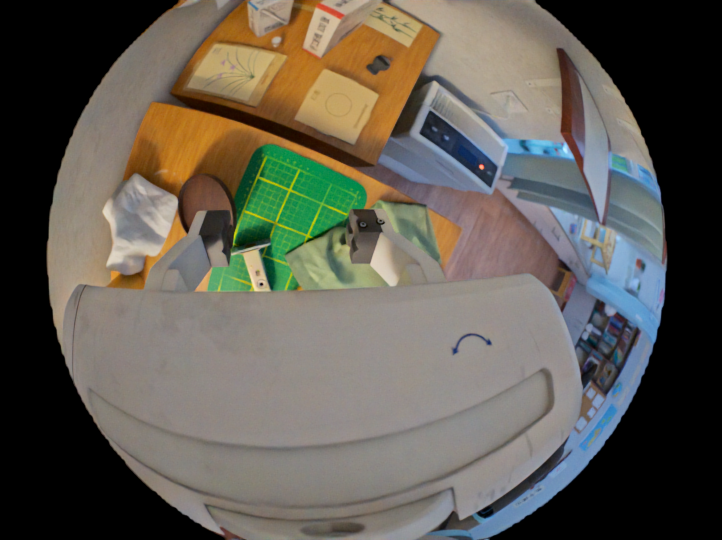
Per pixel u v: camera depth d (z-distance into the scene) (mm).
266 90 310
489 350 57
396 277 98
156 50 126
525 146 770
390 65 323
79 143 69
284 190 329
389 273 100
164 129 238
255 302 56
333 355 51
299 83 323
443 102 541
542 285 79
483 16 220
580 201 473
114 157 194
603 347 1578
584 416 1321
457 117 565
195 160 275
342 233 356
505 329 62
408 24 319
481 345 58
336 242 354
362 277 408
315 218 355
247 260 324
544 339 61
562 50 146
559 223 1051
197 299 52
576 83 170
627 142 176
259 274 352
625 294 933
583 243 1168
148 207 249
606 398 1090
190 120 251
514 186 738
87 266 184
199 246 79
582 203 466
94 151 125
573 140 194
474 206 1351
